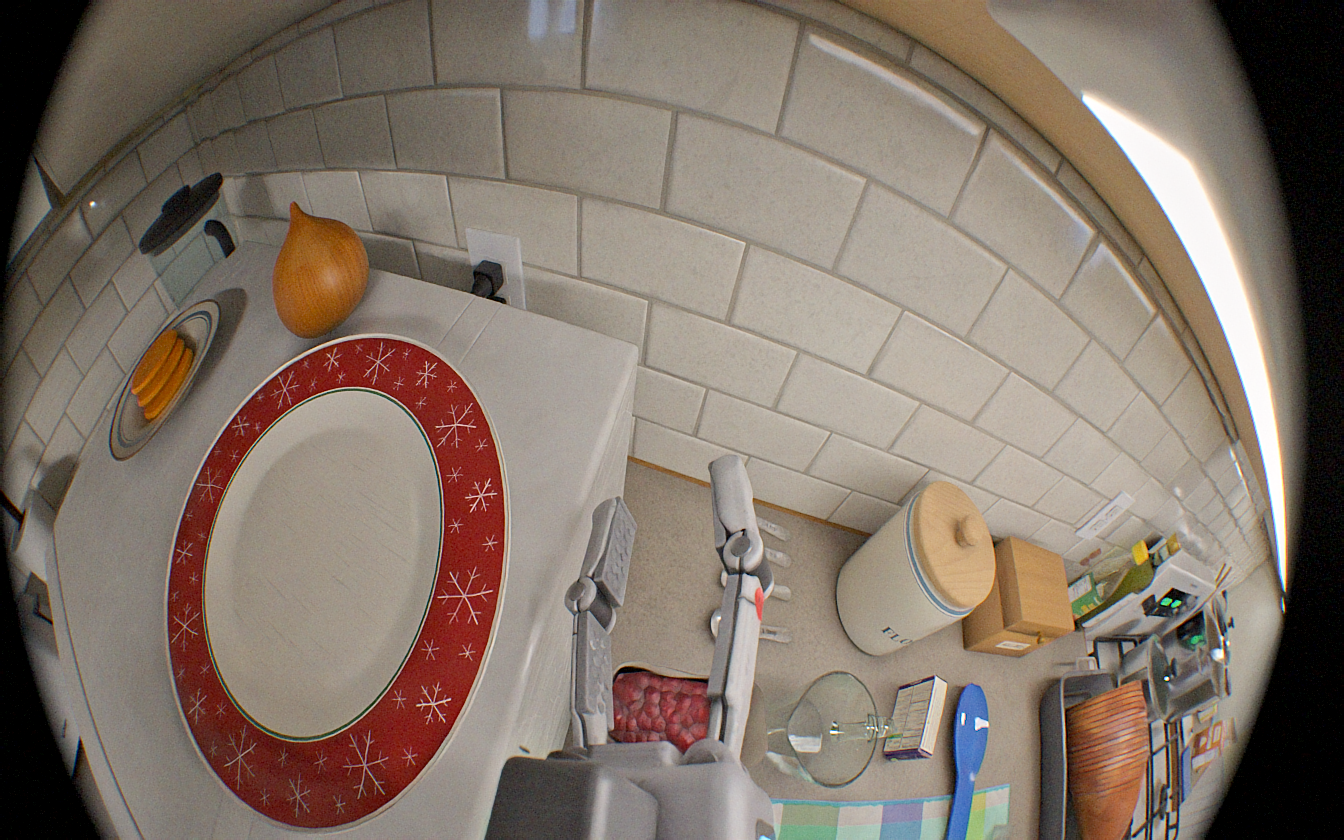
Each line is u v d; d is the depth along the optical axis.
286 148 0.315
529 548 0.153
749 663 0.082
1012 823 0.241
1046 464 0.324
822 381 0.364
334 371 0.165
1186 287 0.067
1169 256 0.068
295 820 0.056
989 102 0.158
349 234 0.183
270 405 0.146
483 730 0.110
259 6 0.073
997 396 0.300
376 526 0.137
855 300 0.298
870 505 0.468
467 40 0.227
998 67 0.090
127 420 0.105
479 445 0.154
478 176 0.315
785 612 0.440
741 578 0.096
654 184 0.286
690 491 0.523
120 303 0.224
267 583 0.108
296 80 0.249
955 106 0.173
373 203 0.356
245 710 0.072
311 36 0.215
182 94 0.234
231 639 0.087
